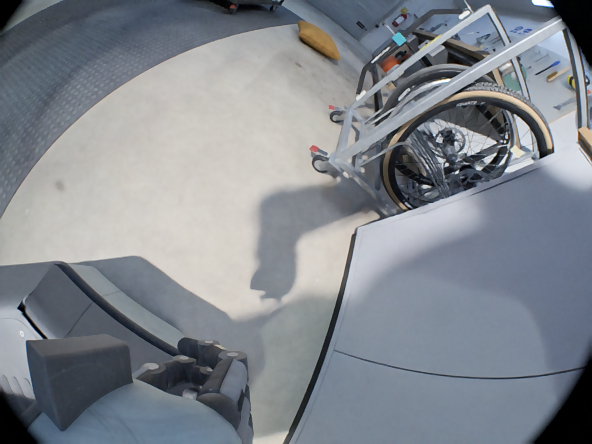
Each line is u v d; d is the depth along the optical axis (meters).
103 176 0.321
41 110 0.204
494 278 0.206
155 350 0.164
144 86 0.424
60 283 0.114
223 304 0.402
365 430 0.210
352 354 0.381
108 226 0.307
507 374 0.091
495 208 0.256
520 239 0.182
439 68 0.409
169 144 0.436
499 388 0.087
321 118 0.851
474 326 0.196
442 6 1.554
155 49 0.467
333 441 0.229
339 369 0.377
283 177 0.609
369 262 0.527
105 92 0.343
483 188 0.299
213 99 0.552
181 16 0.585
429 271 0.348
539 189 0.160
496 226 0.242
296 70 0.907
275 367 0.407
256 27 0.887
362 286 0.497
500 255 0.212
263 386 0.371
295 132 0.712
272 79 0.757
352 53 1.977
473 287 0.238
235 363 0.078
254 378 0.370
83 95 0.297
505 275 0.187
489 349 0.147
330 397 0.333
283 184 0.601
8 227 0.130
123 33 0.391
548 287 0.097
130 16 0.417
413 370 0.252
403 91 0.563
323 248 0.612
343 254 0.654
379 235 0.552
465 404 0.117
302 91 0.851
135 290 0.307
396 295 0.390
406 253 0.432
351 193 0.785
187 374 0.097
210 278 0.406
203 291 0.388
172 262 0.370
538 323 0.089
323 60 1.209
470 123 0.921
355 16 2.619
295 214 0.591
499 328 0.152
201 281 0.393
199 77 0.546
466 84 0.241
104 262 0.283
